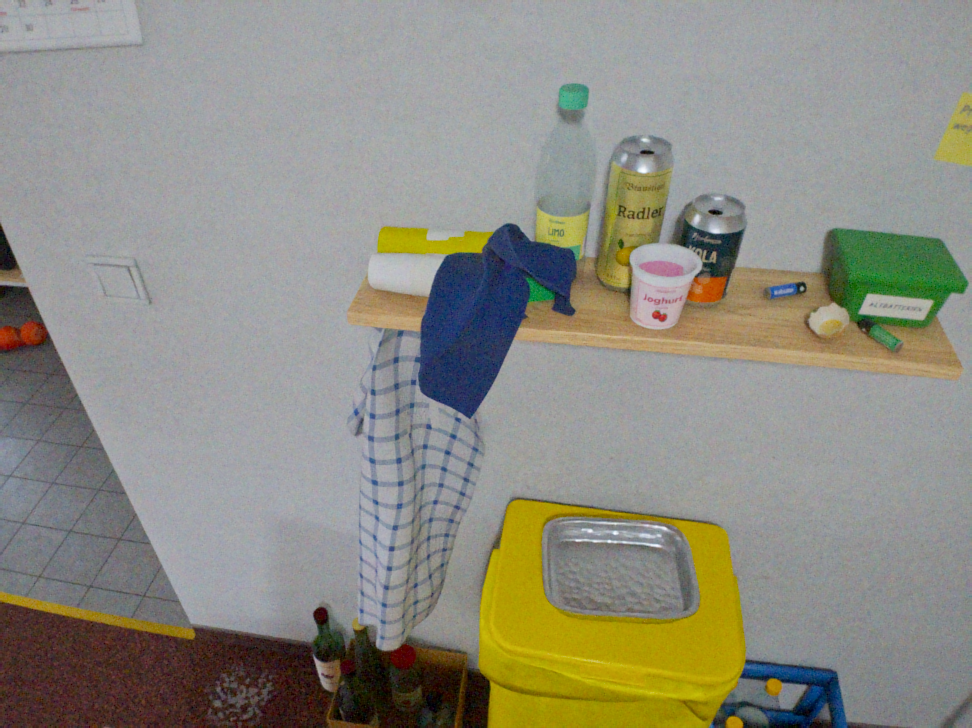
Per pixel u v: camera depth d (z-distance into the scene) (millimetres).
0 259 2884
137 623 1857
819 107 750
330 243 975
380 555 1236
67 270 1094
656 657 996
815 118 759
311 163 902
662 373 1019
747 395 1018
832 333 756
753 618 1361
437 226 928
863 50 703
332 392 1164
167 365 1192
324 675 1634
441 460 1226
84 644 1813
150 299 1102
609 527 1129
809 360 764
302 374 1150
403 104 832
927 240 790
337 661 1600
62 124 926
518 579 1095
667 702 1085
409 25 774
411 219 928
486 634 1047
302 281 1026
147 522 1522
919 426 999
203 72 849
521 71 785
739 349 771
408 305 842
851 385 975
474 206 900
